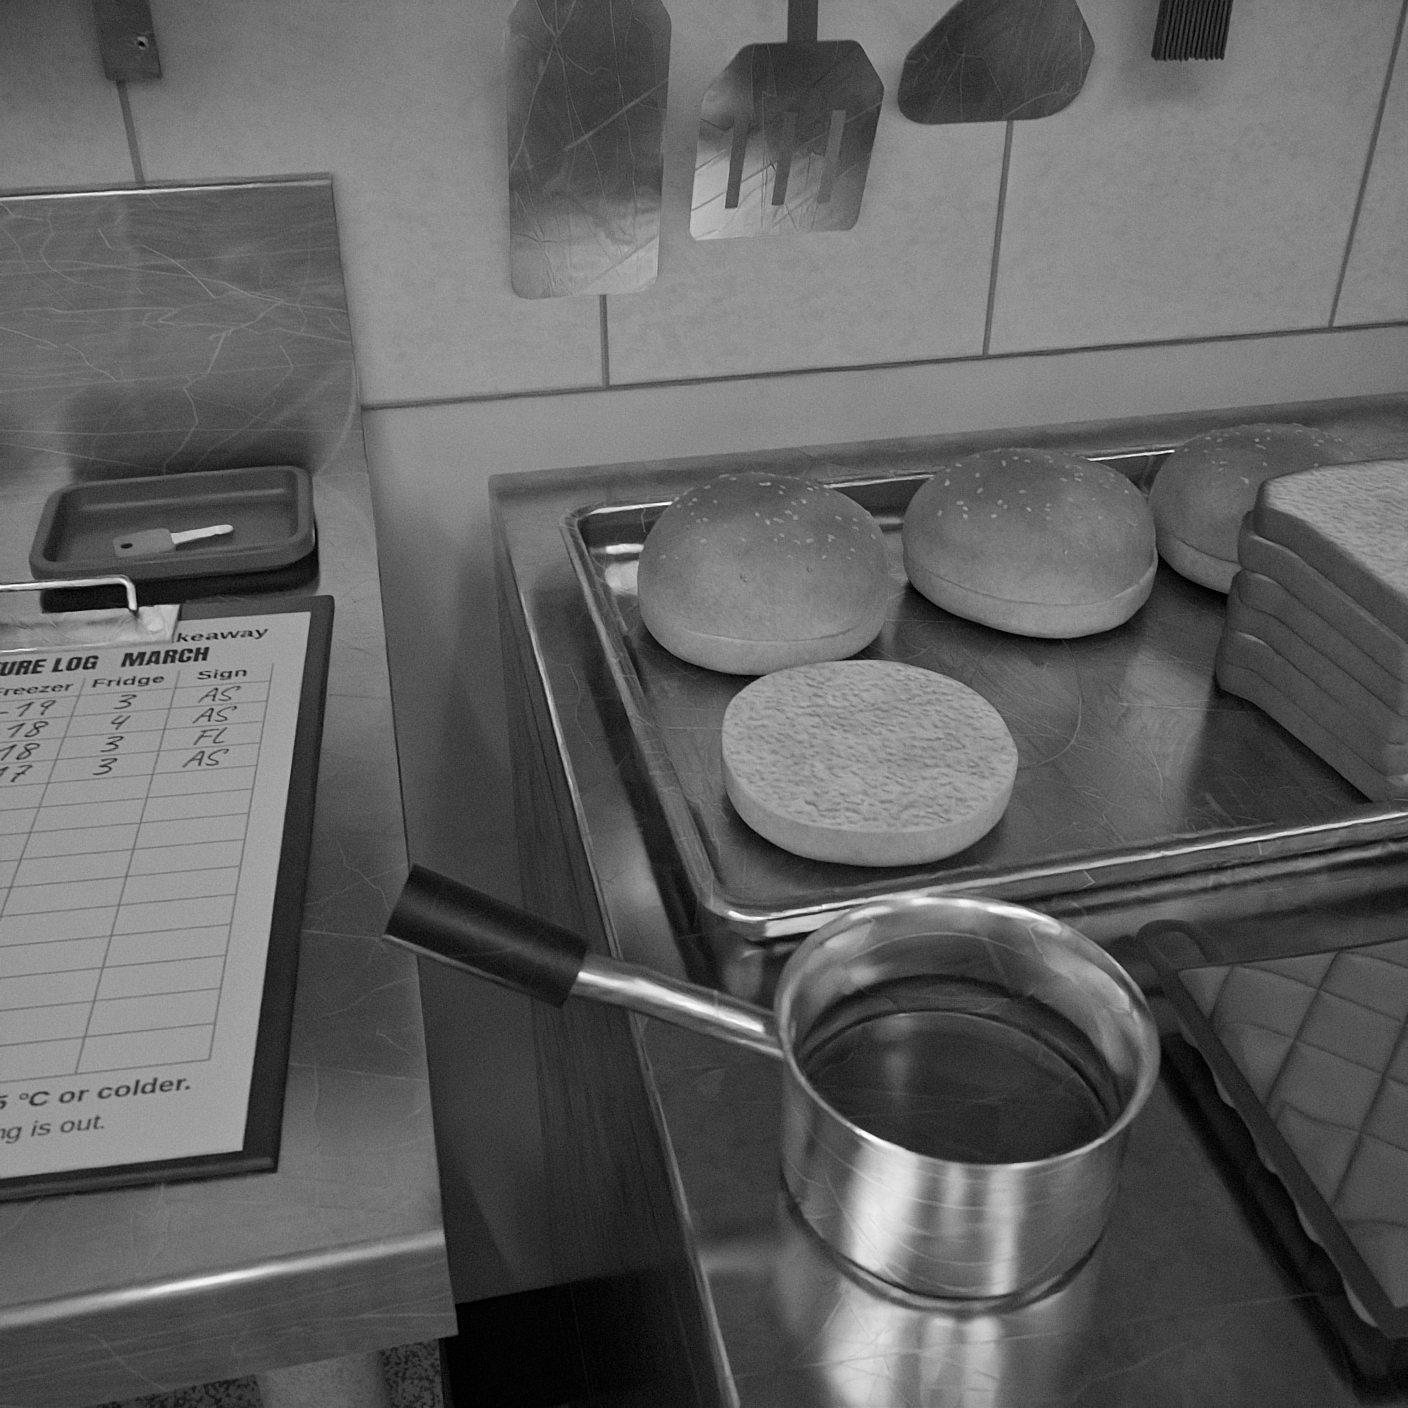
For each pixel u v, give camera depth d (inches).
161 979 18.24
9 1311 14.70
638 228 29.73
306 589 26.88
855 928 16.28
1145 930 18.44
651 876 20.21
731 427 33.29
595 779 22.06
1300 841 20.19
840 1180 14.50
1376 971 17.13
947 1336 14.45
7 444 29.14
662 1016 15.23
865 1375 14.11
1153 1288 14.90
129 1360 15.28
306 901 19.77
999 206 31.74
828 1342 14.40
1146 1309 14.70
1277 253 33.69
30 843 20.45
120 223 27.47
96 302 28.11
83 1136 16.22
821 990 16.34
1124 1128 14.34
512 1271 46.99
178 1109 16.53
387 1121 16.66
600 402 32.30
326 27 27.05
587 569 25.44
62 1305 14.77
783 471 31.16
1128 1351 14.32
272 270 28.50
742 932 18.79
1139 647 25.13
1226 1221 15.57
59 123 26.93
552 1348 49.20
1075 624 24.80
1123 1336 14.46
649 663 24.67
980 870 18.78
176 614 25.45
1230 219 32.99
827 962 16.20
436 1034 40.97
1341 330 35.45
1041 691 23.98
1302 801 21.55
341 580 27.16
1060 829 20.99
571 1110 28.96
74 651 24.67
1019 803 21.49
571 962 14.99
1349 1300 14.79
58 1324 14.78
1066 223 32.19
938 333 32.90
